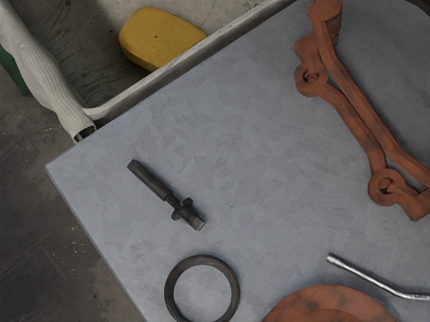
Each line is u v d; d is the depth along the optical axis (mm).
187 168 564
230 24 631
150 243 542
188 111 583
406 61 595
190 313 521
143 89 611
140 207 553
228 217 548
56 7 1006
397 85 587
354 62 596
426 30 606
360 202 550
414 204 525
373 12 614
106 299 1408
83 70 966
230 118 579
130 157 569
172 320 519
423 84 587
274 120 578
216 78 594
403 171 558
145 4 1004
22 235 1463
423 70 592
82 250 1448
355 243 538
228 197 554
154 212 551
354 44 603
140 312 523
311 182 557
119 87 955
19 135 1548
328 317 502
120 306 1403
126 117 582
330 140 570
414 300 520
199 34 932
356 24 610
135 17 944
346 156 564
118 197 556
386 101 582
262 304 522
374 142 545
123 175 563
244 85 590
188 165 565
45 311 1402
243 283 528
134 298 526
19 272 1433
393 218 544
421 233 539
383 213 546
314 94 573
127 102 610
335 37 573
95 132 580
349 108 556
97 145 574
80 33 989
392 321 491
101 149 572
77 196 558
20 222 1473
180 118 581
